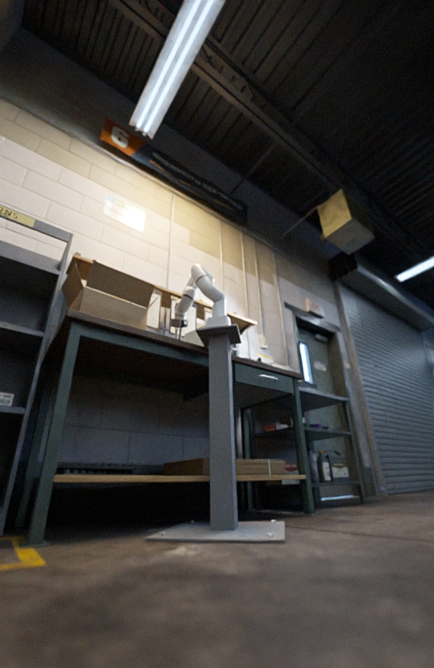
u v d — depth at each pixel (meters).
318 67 3.091
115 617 0.447
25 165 2.192
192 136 3.680
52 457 1.095
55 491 1.599
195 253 2.983
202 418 2.340
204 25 2.107
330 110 3.471
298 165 4.085
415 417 4.649
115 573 0.675
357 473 2.418
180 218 3.038
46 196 2.207
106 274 1.552
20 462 1.552
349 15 2.723
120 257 2.419
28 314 1.827
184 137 3.634
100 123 2.841
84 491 1.682
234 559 0.788
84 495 1.675
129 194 2.729
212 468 1.305
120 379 1.949
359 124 3.580
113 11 2.668
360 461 3.413
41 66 2.642
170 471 1.815
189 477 1.394
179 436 2.169
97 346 1.585
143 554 0.860
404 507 1.960
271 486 2.211
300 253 4.361
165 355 1.565
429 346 6.390
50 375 1.701
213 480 1.283
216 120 3.557
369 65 3.045
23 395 1.659
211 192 3.412
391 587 0.541
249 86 3.084
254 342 3.035
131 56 2.976
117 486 1.796
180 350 1.634
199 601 0.507
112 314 1.547
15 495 1.489
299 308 3.780
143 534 1.206
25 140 2.268
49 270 1.684
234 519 1.211
